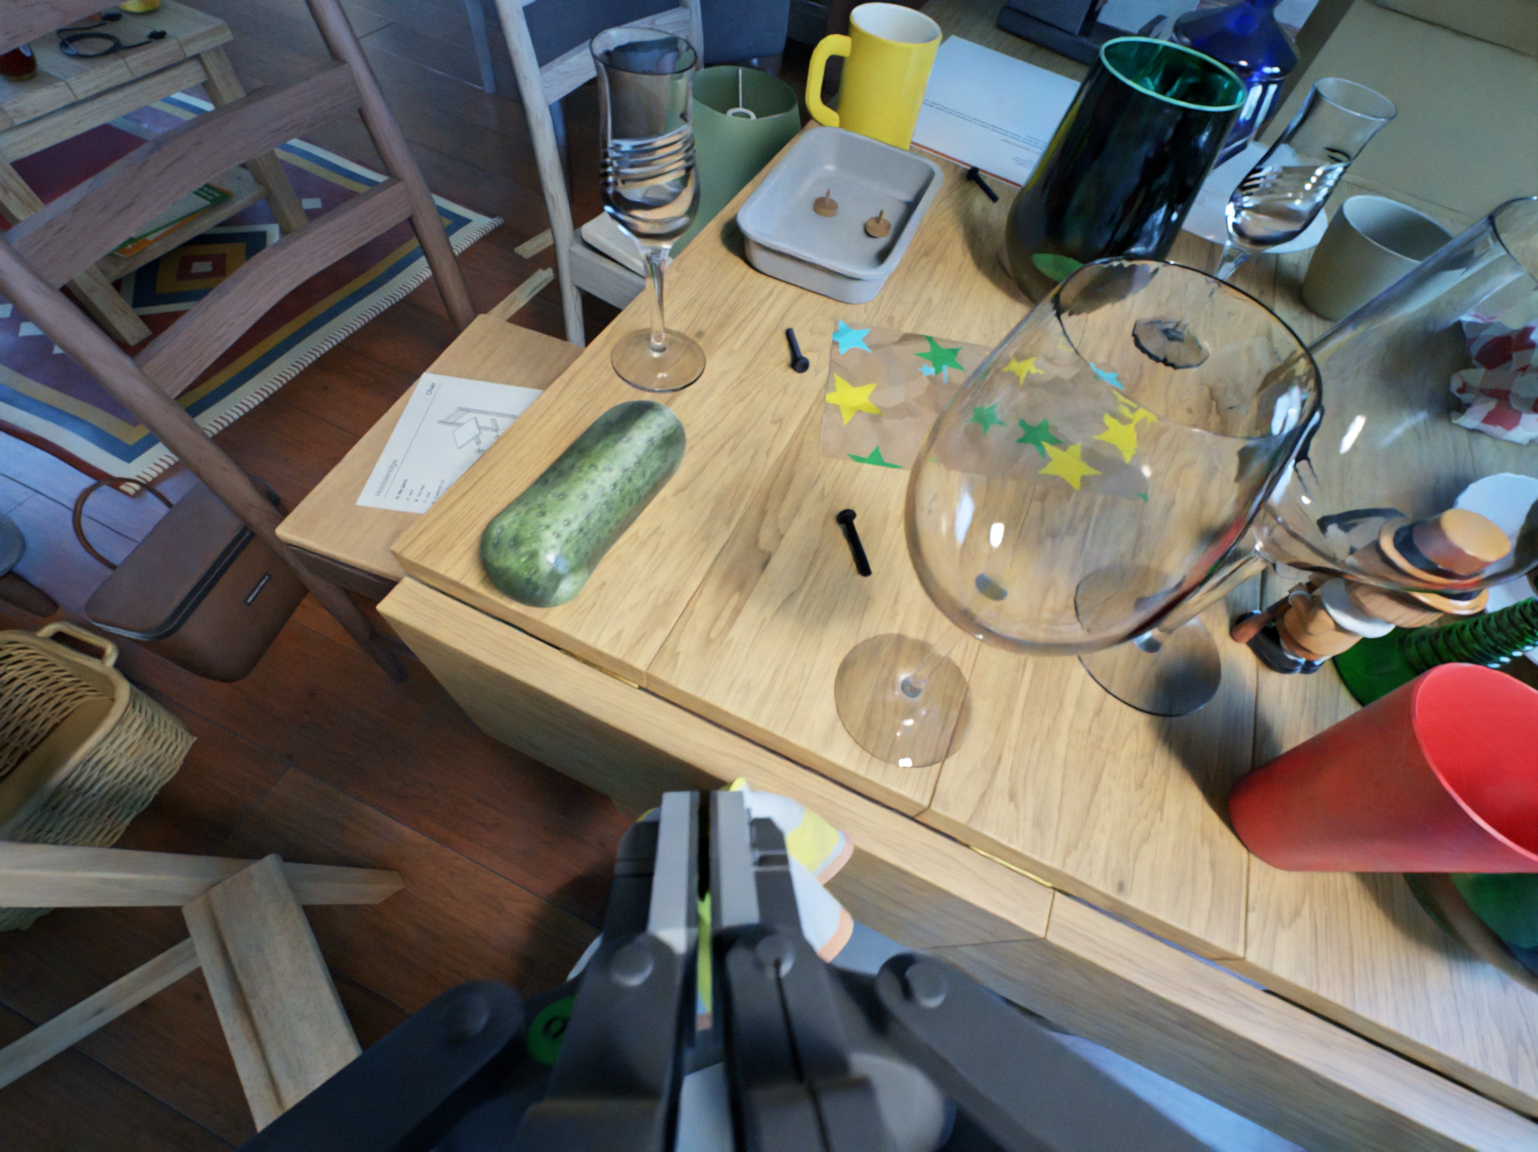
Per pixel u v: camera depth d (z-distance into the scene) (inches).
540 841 38.41
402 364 55.87
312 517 26.47
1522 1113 14.80
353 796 38.39
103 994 26.47
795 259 19.01
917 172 22.44
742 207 19.31
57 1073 30.74
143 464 47.35
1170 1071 17.78
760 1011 2.94
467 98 78.75
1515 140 25.59
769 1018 2.91
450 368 31.50
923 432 17.40
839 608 14.36
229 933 23.12
